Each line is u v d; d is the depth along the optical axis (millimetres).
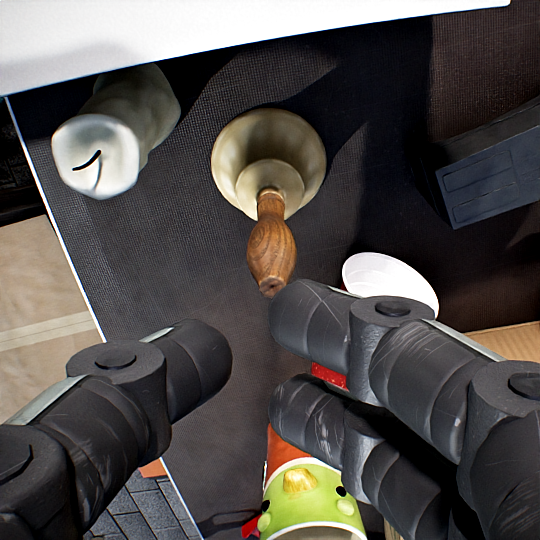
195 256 419
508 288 477
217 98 361
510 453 62
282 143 355
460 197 351
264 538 397
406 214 426
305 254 432
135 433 88
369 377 95
